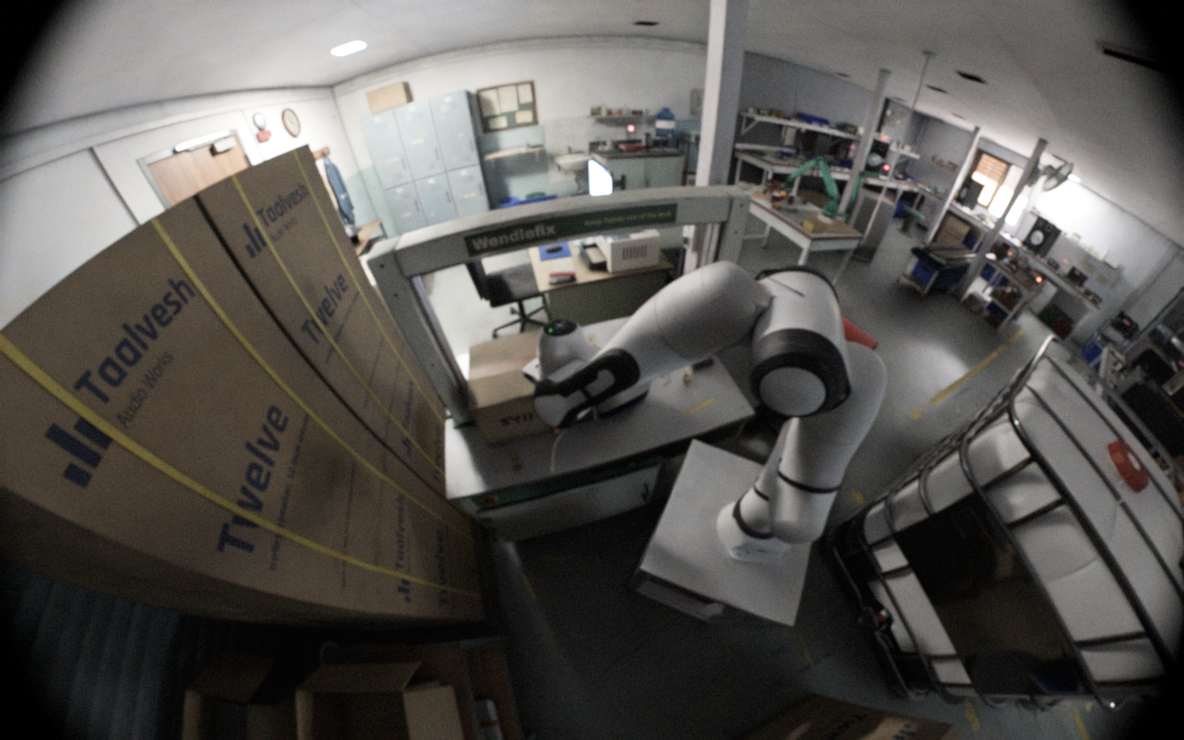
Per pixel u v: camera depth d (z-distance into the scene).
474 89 2.778
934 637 0.643
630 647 1.130
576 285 1.603
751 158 3.843
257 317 0.413
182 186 0.788
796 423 0.411
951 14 0.474
